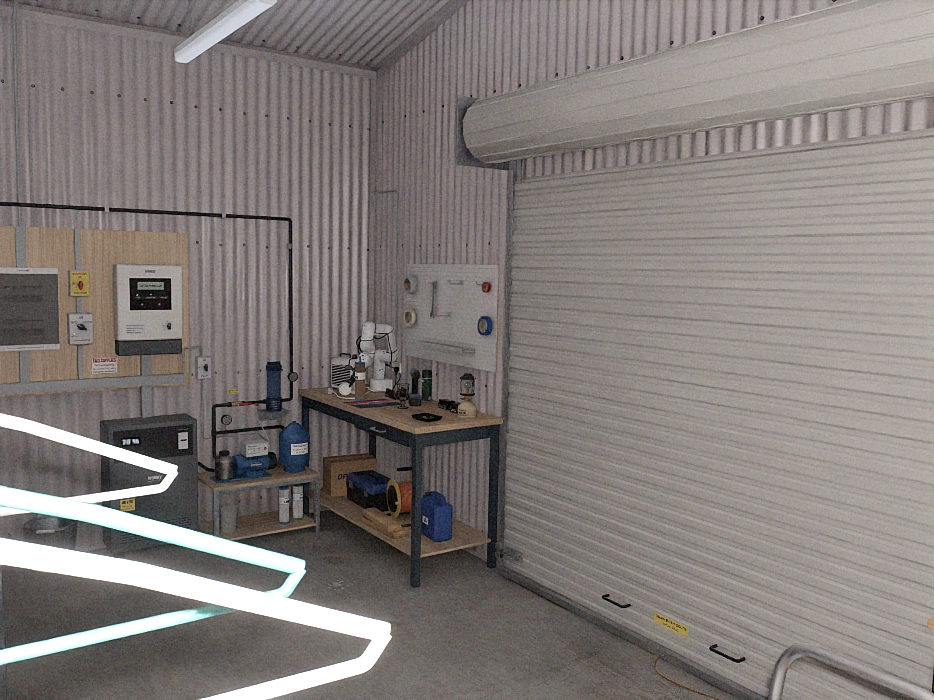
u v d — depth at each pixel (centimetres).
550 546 428.5
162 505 483.2
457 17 487.0
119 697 320.5
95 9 447.1
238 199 519.6
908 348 270.7
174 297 482.2
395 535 464.4
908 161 268.2
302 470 525.5
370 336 533.9
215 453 517.2
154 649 361.5
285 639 374.7
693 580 350.9
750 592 325.9
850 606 292.0
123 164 476.6
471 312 480.1
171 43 484.8
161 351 481.8
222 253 515.4
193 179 501.1
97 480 483.8
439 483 522.9
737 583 331.5
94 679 333.8
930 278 265.0
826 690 299.9
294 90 534.5
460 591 435.5
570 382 410.8
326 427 570.3
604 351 388.5
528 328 434.7
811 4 299.7
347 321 572.0
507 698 327.1
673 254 352.5
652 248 361.3
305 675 40.5
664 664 358.2
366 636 42.1
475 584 445.7
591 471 400.2
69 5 440.8
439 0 482.3
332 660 355.7
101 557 34.8
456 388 503.6
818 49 256.2
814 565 302.2
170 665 347.4
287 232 539.6
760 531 321.0
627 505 380.9
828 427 296.7
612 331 385.2
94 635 44.6
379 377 552.7
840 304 289.9
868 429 283.2
